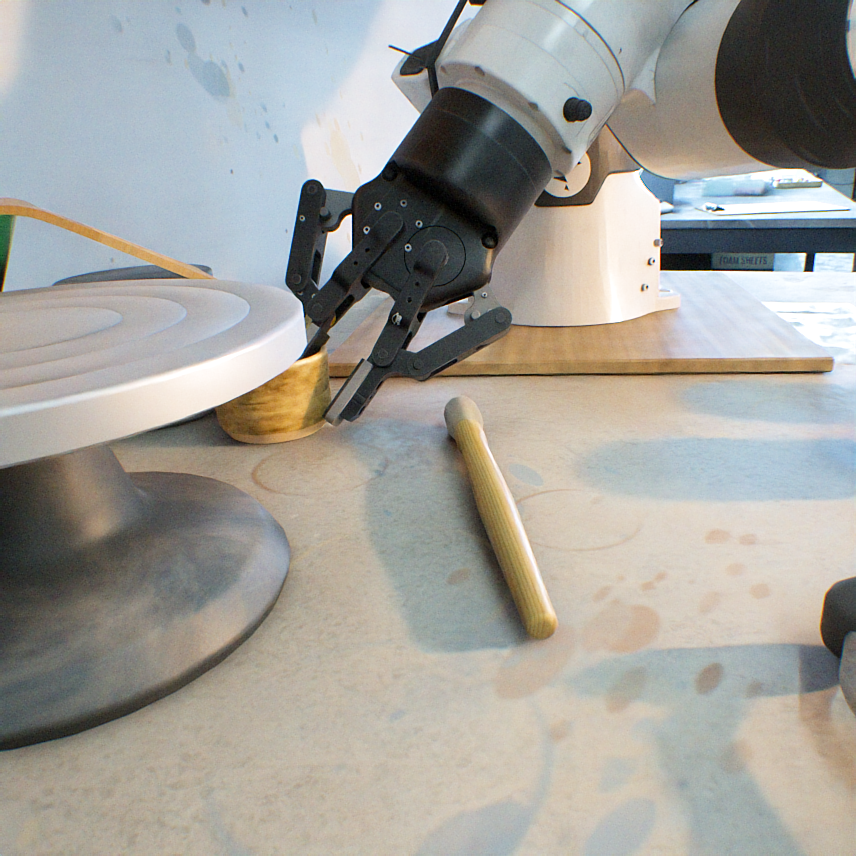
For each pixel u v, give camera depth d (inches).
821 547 10.62
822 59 12.42
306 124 30.10
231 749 7.61
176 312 9.52
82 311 9.97
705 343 19.53
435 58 15.43
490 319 15.14
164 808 6.95
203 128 24.32
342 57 32.34
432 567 10.71
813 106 12.84
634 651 8.72
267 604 9.58
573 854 6.27
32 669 7.81
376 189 15.43
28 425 6.23
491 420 16.20
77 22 19.34
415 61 16.79
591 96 14.59
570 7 14.03
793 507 11.78
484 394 17.89
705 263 133.70
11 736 7.59
